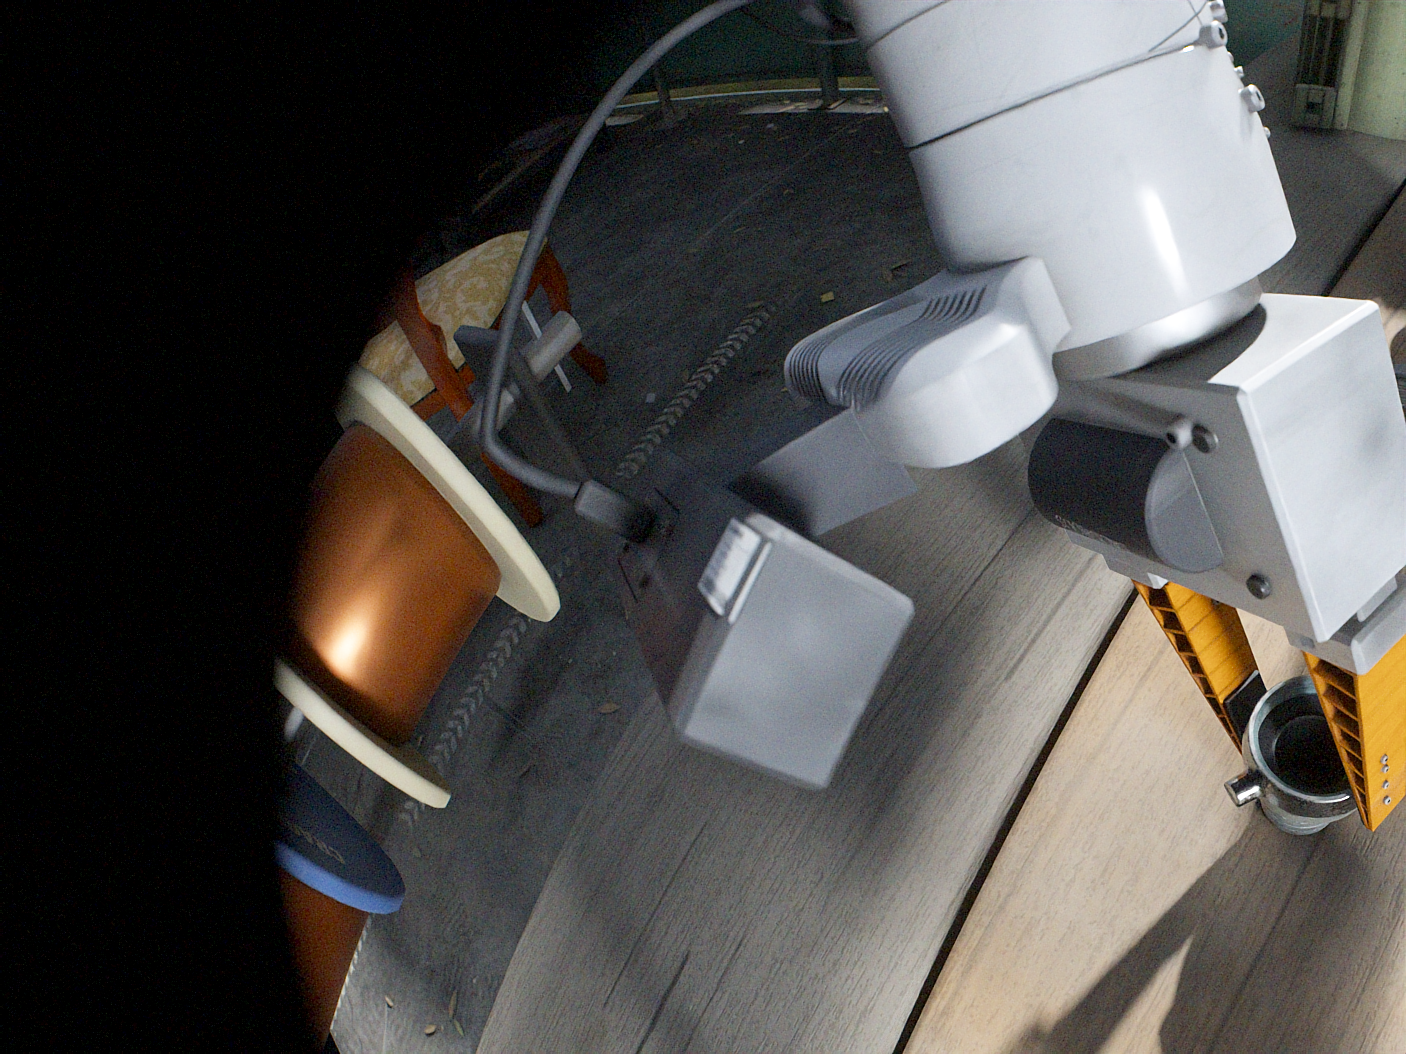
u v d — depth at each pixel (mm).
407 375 828
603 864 299
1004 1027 298
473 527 132
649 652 112
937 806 328
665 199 1734
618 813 308
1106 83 123
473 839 1003
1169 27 123
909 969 302
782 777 110
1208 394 162
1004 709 347
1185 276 153
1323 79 540
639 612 124
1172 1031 304
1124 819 334
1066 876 323
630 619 126
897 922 308
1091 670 369
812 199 1709
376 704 118
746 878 306
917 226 1657
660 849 305
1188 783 343
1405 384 421
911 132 132
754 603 97
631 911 293
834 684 110
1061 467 202
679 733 96
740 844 311
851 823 321
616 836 304
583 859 298
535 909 285
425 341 802
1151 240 146
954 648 356
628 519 134
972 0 105
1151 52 124
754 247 1617
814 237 1634
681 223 1674
